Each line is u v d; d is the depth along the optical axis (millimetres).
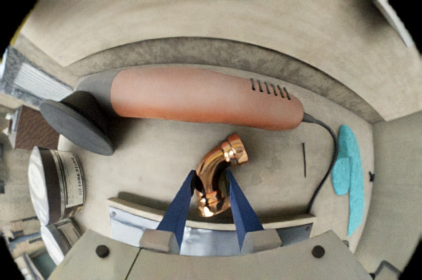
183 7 74
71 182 118
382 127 136
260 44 111
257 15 75
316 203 152
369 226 124
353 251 132
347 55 69
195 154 159
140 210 127
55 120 71
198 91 105
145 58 165
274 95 109
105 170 153
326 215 149
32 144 340
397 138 86
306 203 152
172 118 129
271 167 158
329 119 170
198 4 71
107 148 121
